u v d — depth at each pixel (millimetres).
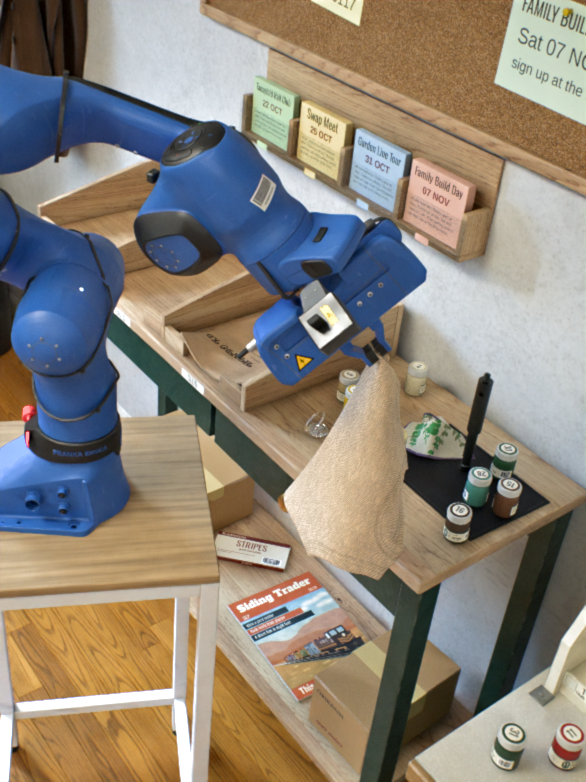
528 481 1495
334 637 1999
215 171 914
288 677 1906
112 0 2246
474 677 1890
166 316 1711
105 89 1050
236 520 2265
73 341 1157
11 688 1930
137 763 2044
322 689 1757
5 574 1307
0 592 1285
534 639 1715
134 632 2328
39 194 2941
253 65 1883
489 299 1559
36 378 1277
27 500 1347
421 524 1393
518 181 1441
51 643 2281
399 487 1160
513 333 1539
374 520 1163
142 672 2235
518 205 1455
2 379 3128
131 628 2337
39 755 2040
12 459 1373
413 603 1359
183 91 2115
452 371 1681
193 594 1353
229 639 1979
